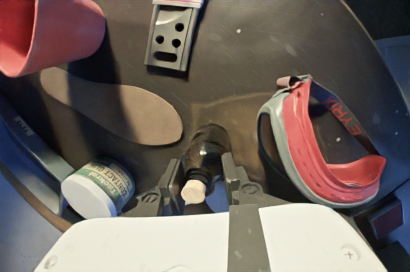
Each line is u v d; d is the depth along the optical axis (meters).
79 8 0.106
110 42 0.162
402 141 0.146
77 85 0.189
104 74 0.180
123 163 0.236
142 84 0.179
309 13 0.119
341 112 0.147
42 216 0.302
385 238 0.223
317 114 0.159
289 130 0.110
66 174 0.246
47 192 0.315
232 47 0.147
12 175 0.290
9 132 0.270
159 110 0.185
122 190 0.215
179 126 0.189
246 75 0.157
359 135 0.143
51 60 0.111
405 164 0.156
